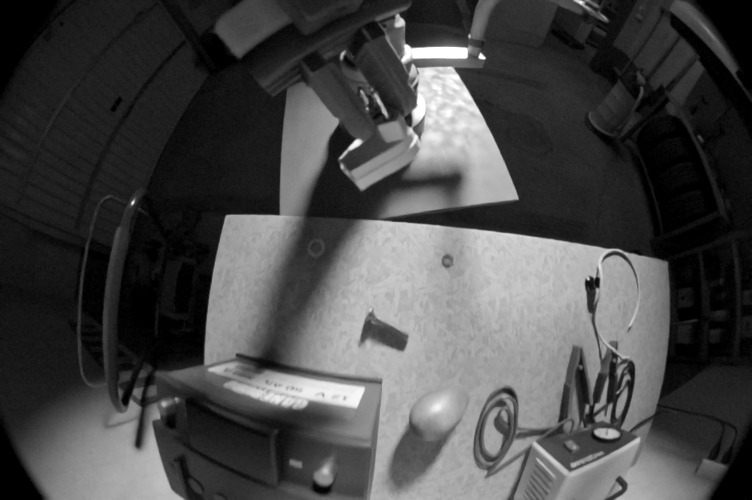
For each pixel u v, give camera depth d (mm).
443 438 281
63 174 571
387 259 347
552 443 225
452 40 1618
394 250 349
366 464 136
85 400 204
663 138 727
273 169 1393
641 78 581
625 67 1032
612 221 1126
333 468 129
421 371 309
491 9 199
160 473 191
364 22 81
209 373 221
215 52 1773
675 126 567
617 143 1254
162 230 572
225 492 117
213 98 1717
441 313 324
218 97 1705
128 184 1313
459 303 325
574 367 266
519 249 333
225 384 204
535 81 1439
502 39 1582
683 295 752
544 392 279
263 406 180
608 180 1190
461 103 447
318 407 201
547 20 1153
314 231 366
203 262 1300
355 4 65
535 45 1539
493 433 274
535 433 263
